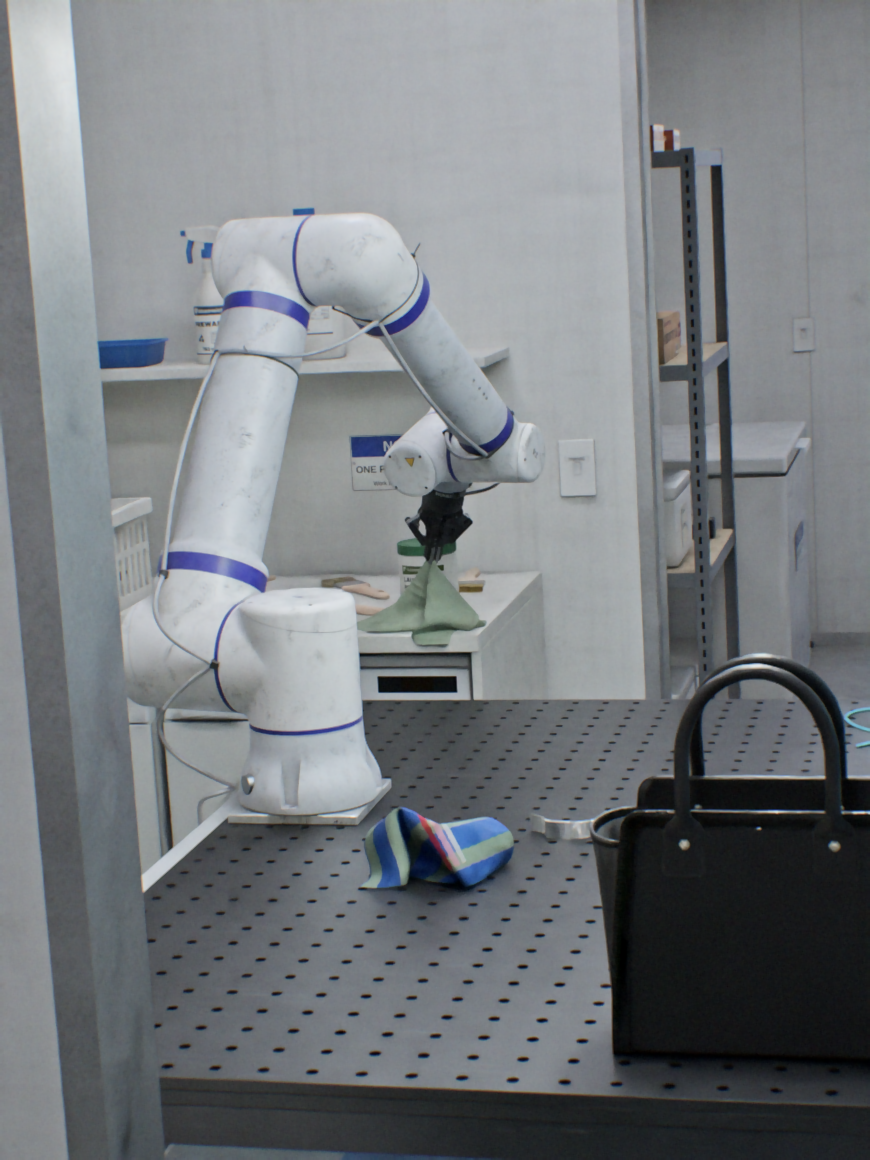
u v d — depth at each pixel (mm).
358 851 2873
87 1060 1600
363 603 4286
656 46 7640
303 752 2995
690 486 6601
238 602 3079
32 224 1503
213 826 3027
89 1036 1597
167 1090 2166
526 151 4410
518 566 4570
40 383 1513
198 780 4166
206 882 2771
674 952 2125
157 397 4680
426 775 3216
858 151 7553
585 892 2649
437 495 3893
